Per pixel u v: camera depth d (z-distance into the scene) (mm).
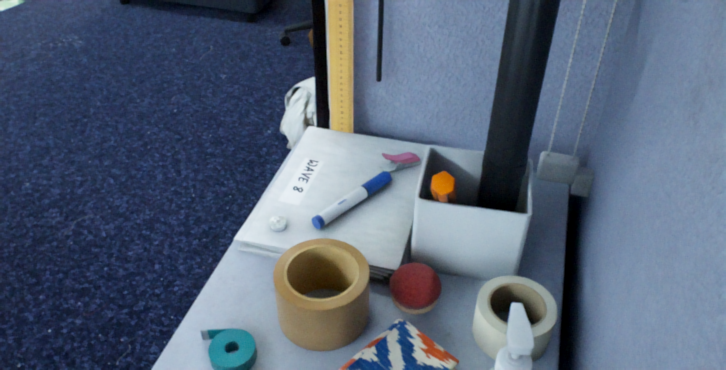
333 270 737
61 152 2228
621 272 551
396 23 875
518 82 637
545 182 917
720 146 355
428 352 663
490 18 832
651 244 466
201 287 1752
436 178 674
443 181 672
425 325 718
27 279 1770
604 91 850
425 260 768
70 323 1654
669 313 390
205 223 1951
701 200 370
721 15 400
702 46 430
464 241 734
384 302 744
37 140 2283
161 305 1702
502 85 652
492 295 697
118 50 2814
